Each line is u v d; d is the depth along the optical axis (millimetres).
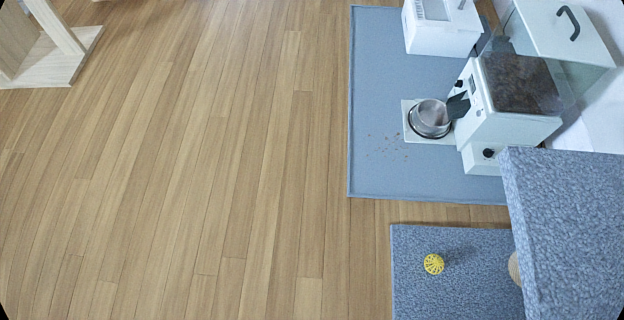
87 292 605
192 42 961
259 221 682
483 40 951
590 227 264
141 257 644
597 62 447
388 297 604
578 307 230
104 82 890
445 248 627
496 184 713
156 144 781
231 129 800
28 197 710
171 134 795
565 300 234
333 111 824
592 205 274
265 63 910
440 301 578
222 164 751
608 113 572
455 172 729
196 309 595
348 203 700
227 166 748
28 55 949
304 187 721
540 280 244
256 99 846
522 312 560
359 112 816
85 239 661
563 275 244
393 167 738
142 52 947
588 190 282
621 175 289
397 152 757
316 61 912
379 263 636
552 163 297
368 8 1024
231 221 683
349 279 623
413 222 677
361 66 895
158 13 1042
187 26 1000
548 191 283
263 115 820
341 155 759
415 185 715
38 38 991
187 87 871
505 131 654
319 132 792
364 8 1024
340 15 1013
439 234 642
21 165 755
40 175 740
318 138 784
